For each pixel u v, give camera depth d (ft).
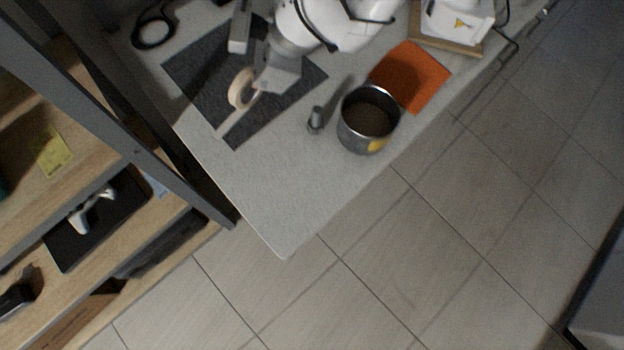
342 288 3.950
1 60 0.822
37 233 1.495
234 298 3.882
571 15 5.986
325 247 4.148
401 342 3.691
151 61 2.055
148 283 3.556
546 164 4.624
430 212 4.333
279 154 1.805
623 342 2.747
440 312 3.827
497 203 4.379
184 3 2.269
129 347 3.599
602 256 4.065
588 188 4.473
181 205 2.676
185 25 2.179
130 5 2.196
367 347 3.672
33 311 2.289
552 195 4.428
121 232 2.573
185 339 3.668
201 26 2.173
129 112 2.998
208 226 3.839
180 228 3.342
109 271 2.465
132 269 3.198
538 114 4.977
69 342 3.252
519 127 4.870
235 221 4.261
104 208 2.587
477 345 3.656
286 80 1.477
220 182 1.739
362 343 3.690
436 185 4.481
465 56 2.104
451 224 4.266
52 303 2.322
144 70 2.026
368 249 4.141
